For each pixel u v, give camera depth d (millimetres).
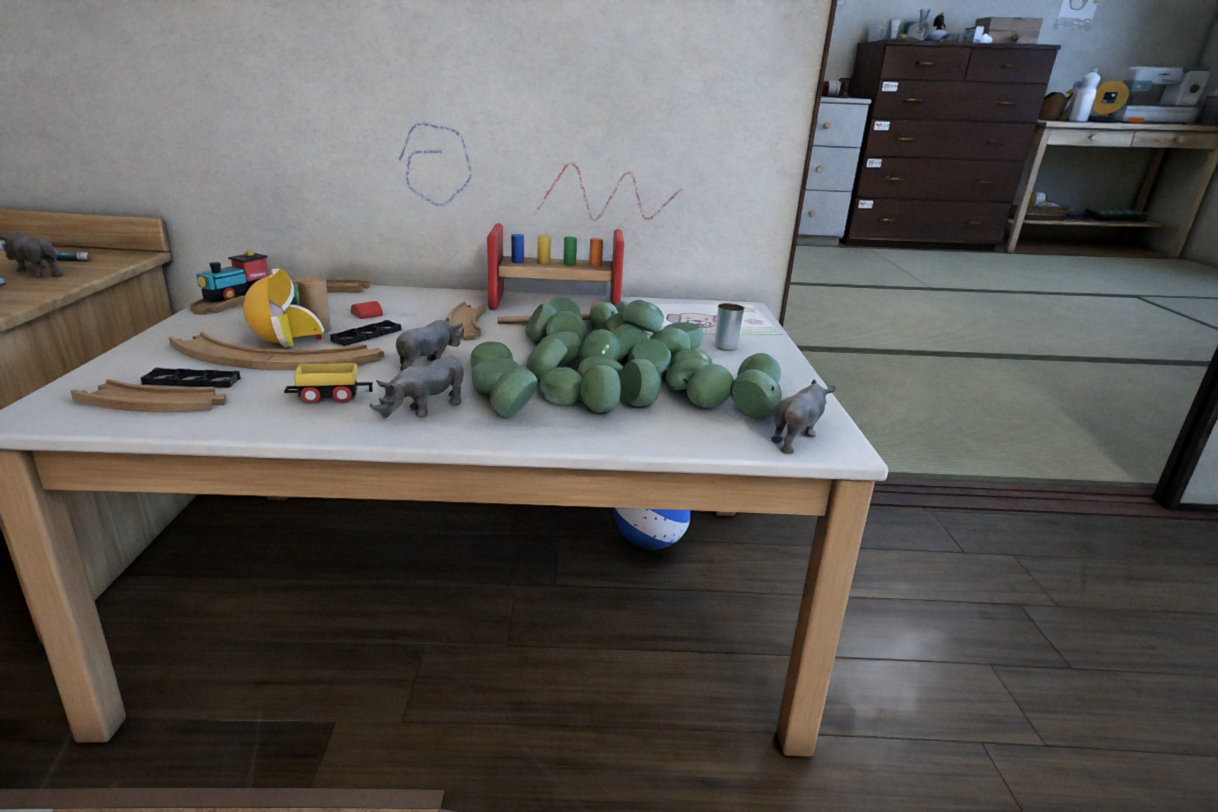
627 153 1305
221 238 1364
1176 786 1003
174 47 1235
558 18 1218
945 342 2676
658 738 1019
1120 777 1009
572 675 1116
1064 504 1659
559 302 1170
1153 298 3387
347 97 1266
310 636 1168
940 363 2467
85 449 790
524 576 1327
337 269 1389
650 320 1012
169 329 1098
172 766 951
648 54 1241
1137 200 4540
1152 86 4301
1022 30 3912
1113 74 4271
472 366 1002
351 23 1220
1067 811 957
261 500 1517
